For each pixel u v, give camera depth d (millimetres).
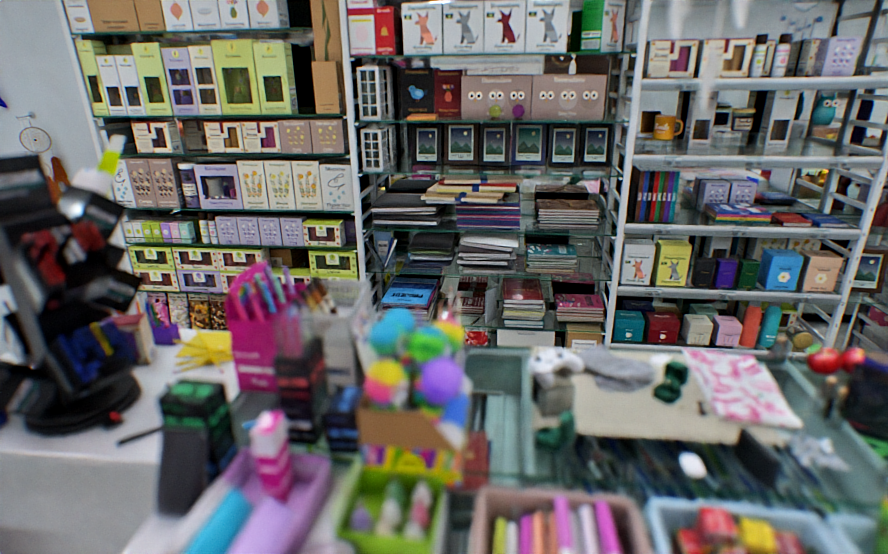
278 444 1006
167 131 2237
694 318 2327
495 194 2144
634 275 2234
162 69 2138
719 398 1275
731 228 2074
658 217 2129
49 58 2295
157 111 2207
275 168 2239
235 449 1125
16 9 2233
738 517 1004
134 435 1188
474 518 996
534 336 2385
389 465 1047
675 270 2203
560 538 954
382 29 1978
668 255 2182
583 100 2042
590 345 2368
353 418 1100
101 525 1290
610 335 2322
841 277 2139
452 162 2317
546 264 2278
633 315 2354
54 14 2220
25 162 1110
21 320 1201
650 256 2194
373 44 2003
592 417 1241
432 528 984
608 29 1924
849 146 2114
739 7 940
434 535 950
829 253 2148
